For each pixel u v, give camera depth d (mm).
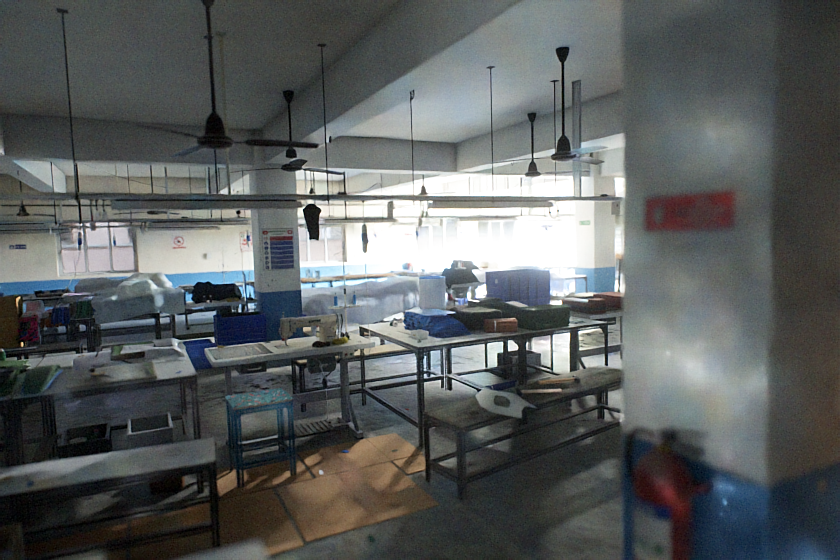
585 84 5593
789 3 1399
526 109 6642
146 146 6770
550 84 5552
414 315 4761
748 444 1515
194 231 12659
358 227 14435
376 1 3478
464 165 8734
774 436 1478
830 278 1554
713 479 1615
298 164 5318
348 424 4499
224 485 3583
